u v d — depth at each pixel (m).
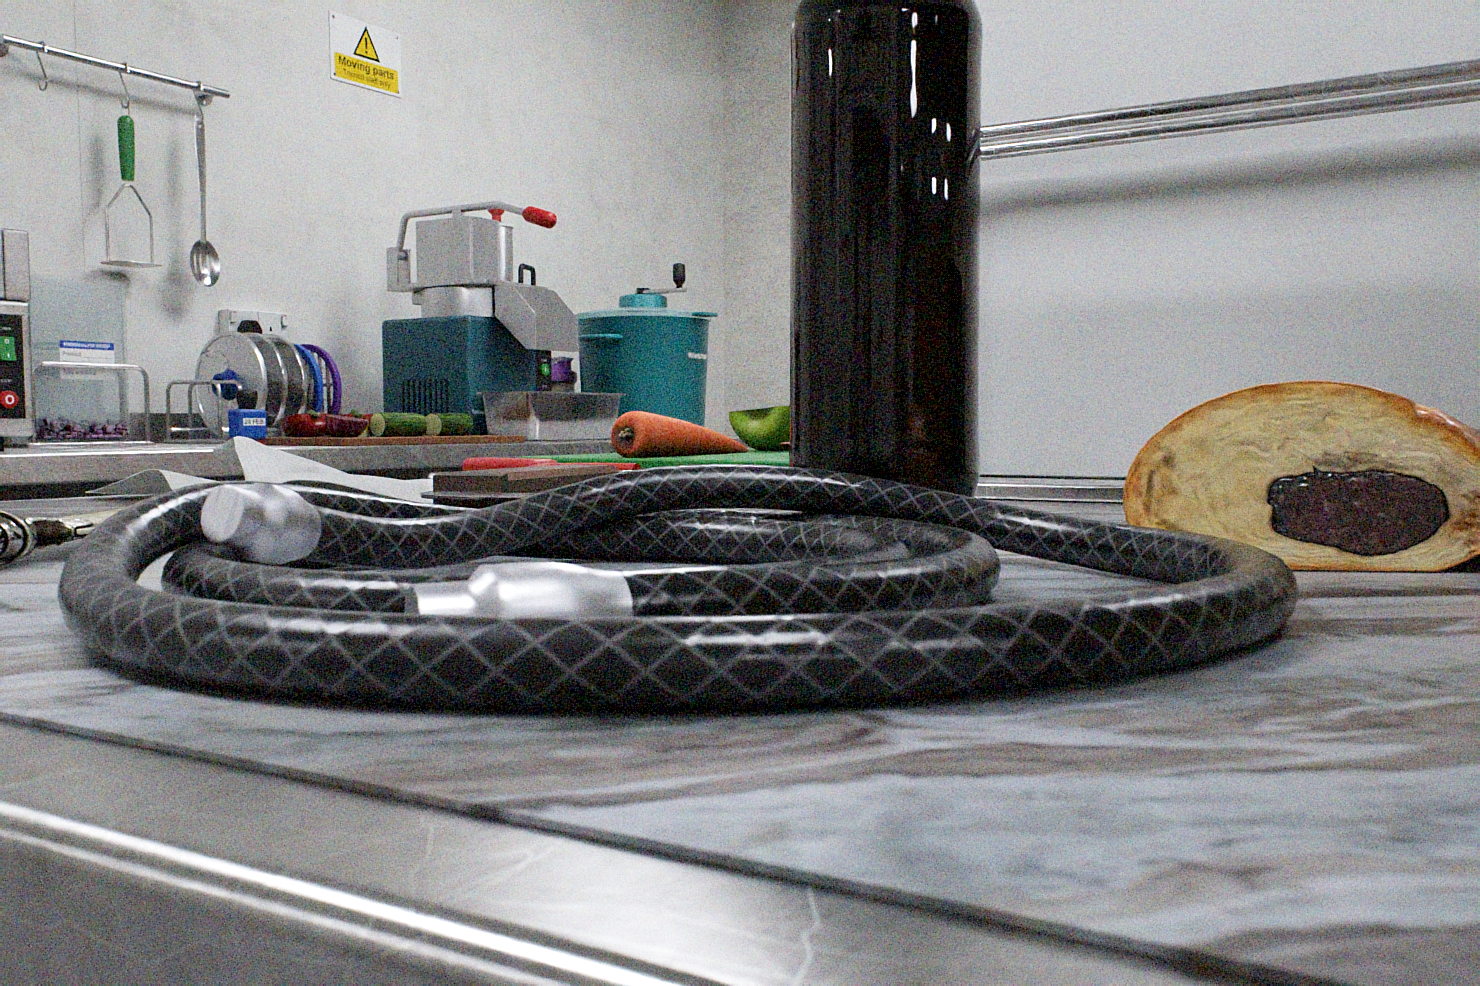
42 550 0.377
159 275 2.612
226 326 2.712
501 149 3.431
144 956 0.115
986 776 0.133
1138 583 0.289
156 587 0.290
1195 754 0.141
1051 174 0.653
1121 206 0.636
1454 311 0.564
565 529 0.325
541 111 3.561
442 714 0.162
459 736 0.151
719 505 0.343
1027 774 0.133
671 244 4.090
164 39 2.612
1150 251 0.630
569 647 0.158
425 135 3.204
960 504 0.333
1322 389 0.309
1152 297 0.630
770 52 4.215
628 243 3.903
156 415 2.592
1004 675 0.167
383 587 0.207
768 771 0.135
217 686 0.175
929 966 0.089
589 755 0.142
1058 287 0.654
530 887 0.105
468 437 2.394
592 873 0.108
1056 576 0.303
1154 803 0.123
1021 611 0.171
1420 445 0.307
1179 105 0.564
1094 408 0.647
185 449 1.918
